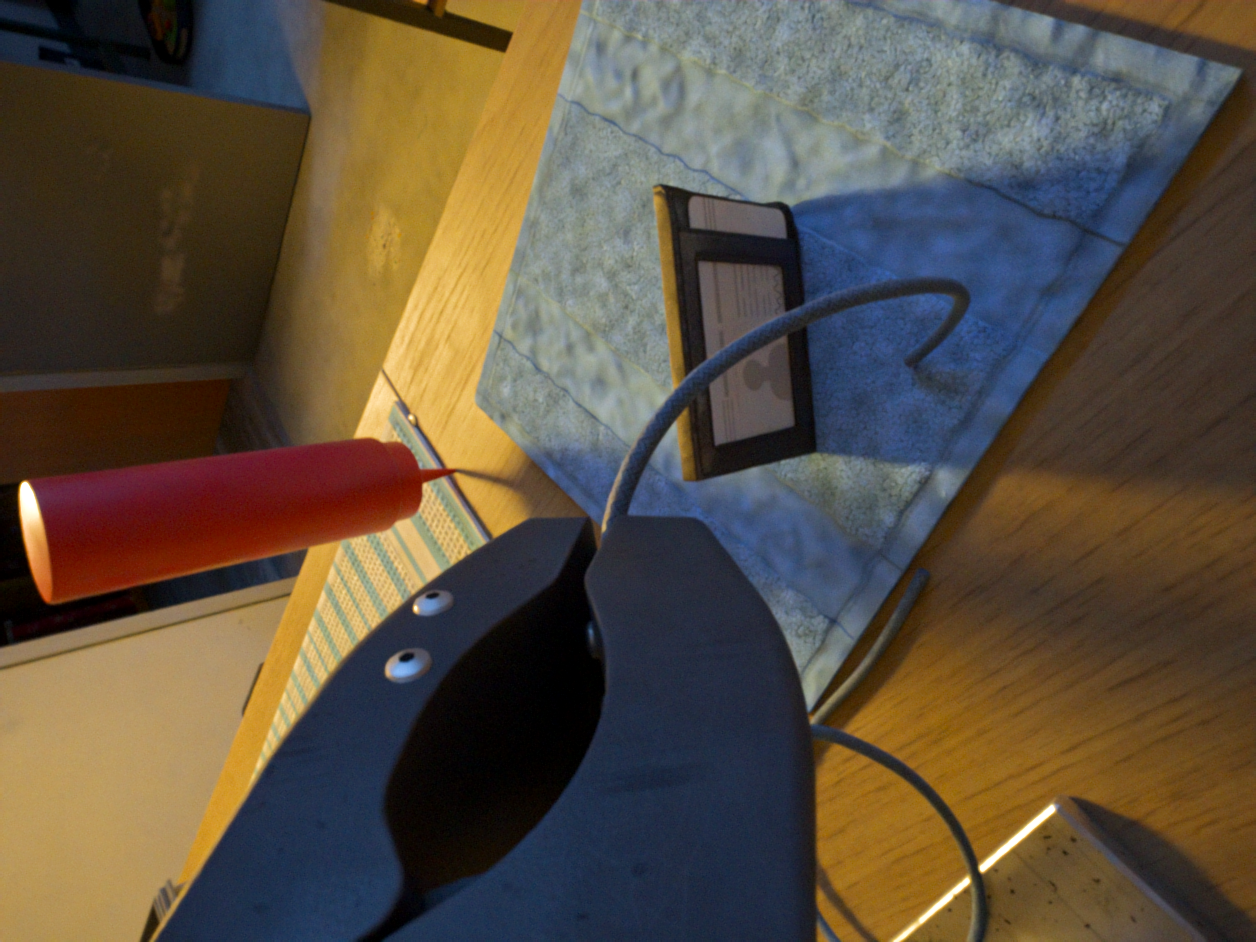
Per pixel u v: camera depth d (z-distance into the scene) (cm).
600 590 11.7
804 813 7.9
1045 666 25.0
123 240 229.5
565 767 13.7
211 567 36.4
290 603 68.1
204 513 34.7
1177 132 20.4
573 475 39.0
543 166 37.2
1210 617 21.8
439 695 10.1
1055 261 22.8
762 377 27.0
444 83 187.7
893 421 26.9
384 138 209.3
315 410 262.6
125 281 239.3
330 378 251.5
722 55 29.5
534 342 39.5
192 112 214.1
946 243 24.8
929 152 24.8
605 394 36.5
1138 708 23.4
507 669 11.6
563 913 7.3
